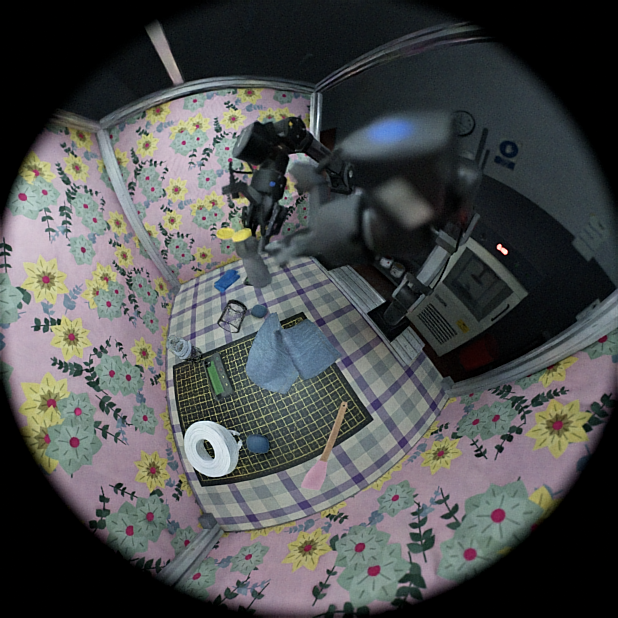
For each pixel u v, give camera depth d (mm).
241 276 656
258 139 123
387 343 434
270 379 358
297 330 463
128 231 218
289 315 518
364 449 230
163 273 475
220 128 217
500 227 408
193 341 415
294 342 408
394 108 484
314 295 584
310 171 104
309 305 550
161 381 268
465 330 698
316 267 708
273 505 104
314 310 535
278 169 189
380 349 434
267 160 170
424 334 1130
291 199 643
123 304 199
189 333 434
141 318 277
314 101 227
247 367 364
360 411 306
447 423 189
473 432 93
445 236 237
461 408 190
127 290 225
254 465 188
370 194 62
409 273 334
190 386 305
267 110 229
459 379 819
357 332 478
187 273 603
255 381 347
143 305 303
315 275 667
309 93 194
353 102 714
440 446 137
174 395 269
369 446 234
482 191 415
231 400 307
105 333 108
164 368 314
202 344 413
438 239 256
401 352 383
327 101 924
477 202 512
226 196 467
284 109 247
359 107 737
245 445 225
